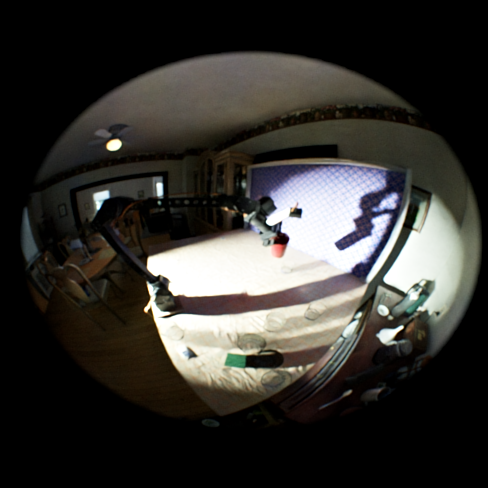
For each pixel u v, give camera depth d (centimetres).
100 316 69.9
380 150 45.3
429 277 36.1
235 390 15.0
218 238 133.1
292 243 120.1
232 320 46.7
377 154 49.3
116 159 135.1
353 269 77.8
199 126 114.3
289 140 100.2
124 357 38.4
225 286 67.7
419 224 42.6
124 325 77.5
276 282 73.1
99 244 120.6
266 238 47.4
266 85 31.8
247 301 58.2
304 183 91.8
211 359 27.3
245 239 134.2
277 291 65.7
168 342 30.4
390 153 40.2
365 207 62.3
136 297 124.7
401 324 28.8
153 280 39.1
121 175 165.4
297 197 101.7
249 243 125.1
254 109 77.5
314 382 20.1
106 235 24.6
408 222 50.2
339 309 50.3
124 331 69.9
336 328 39.5
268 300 59.3
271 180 116.7
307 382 23.3
